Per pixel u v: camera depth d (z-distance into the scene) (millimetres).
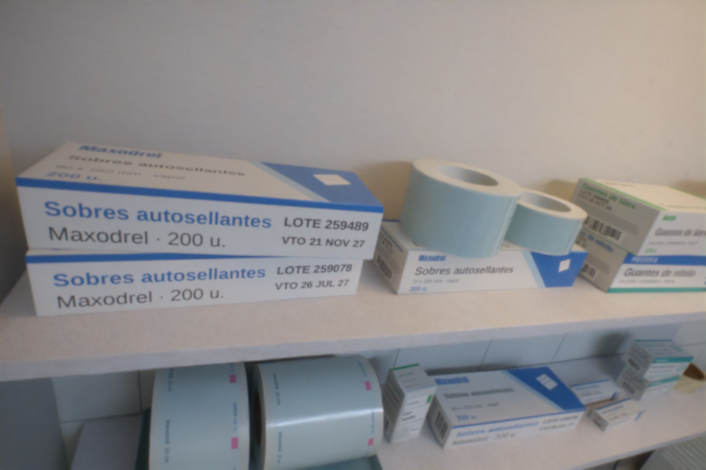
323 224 350
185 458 424
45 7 350
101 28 370
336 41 442
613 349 951
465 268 457
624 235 526
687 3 570
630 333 942
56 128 395
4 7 342
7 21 346
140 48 387
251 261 356
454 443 626
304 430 481
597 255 564
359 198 366
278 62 433
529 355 844
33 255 285
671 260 558
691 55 617
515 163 603
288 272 377
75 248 301
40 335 291
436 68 493
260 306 374
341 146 501
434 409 655
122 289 322
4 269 384
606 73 580
